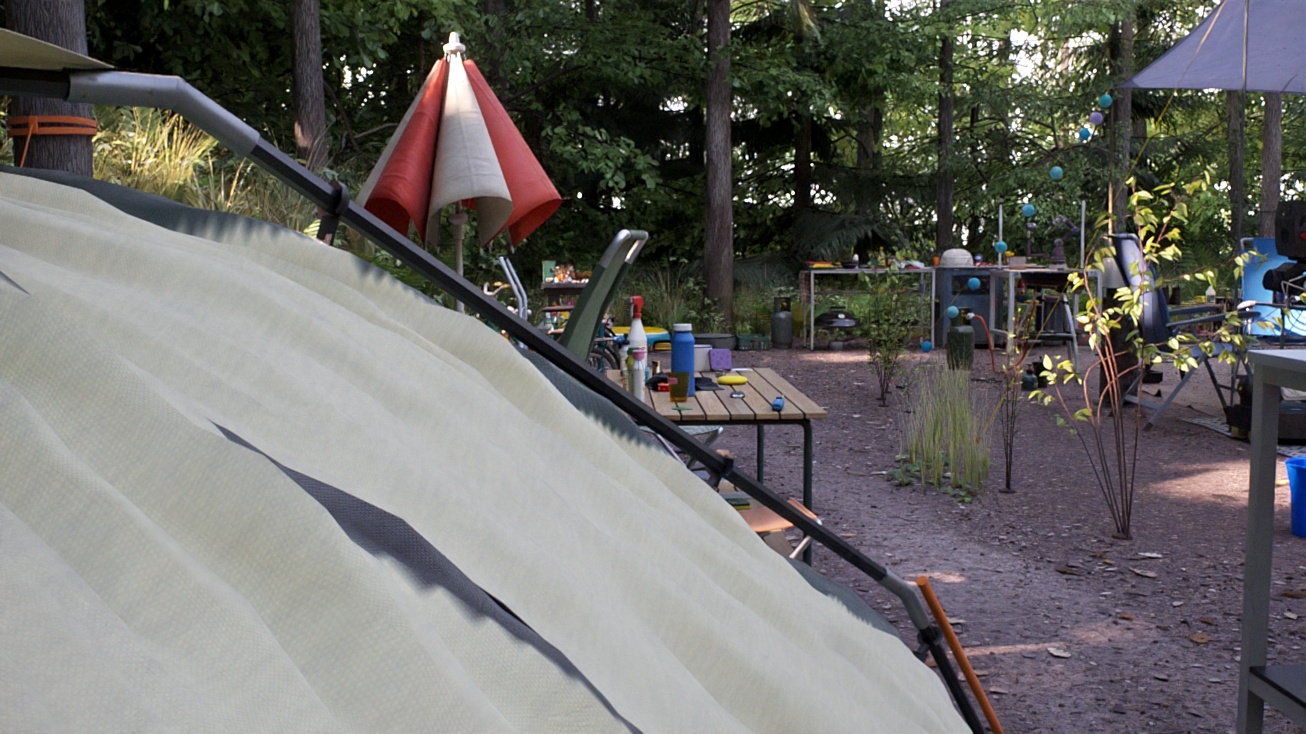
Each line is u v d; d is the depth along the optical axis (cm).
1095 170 1422.2
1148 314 719.5
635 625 33.4
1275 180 1313.2
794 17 1008.1
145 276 29.7
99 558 17.1
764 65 1425.4
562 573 30.1
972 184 1652.7
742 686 36.3
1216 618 353.4
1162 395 848.6
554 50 1785.1
